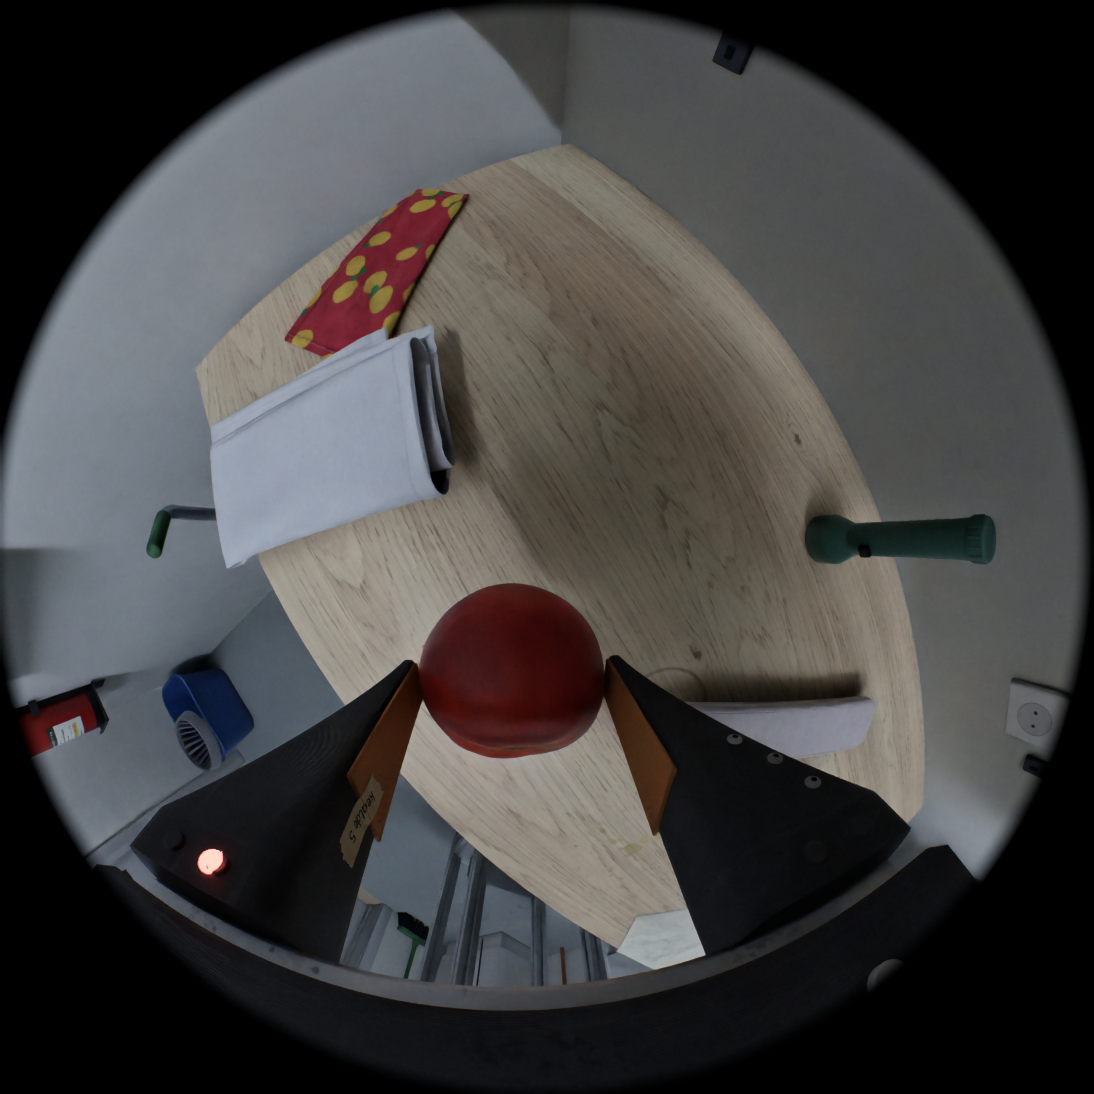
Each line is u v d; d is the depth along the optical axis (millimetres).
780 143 107
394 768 80
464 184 255
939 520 134
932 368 138
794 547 268
